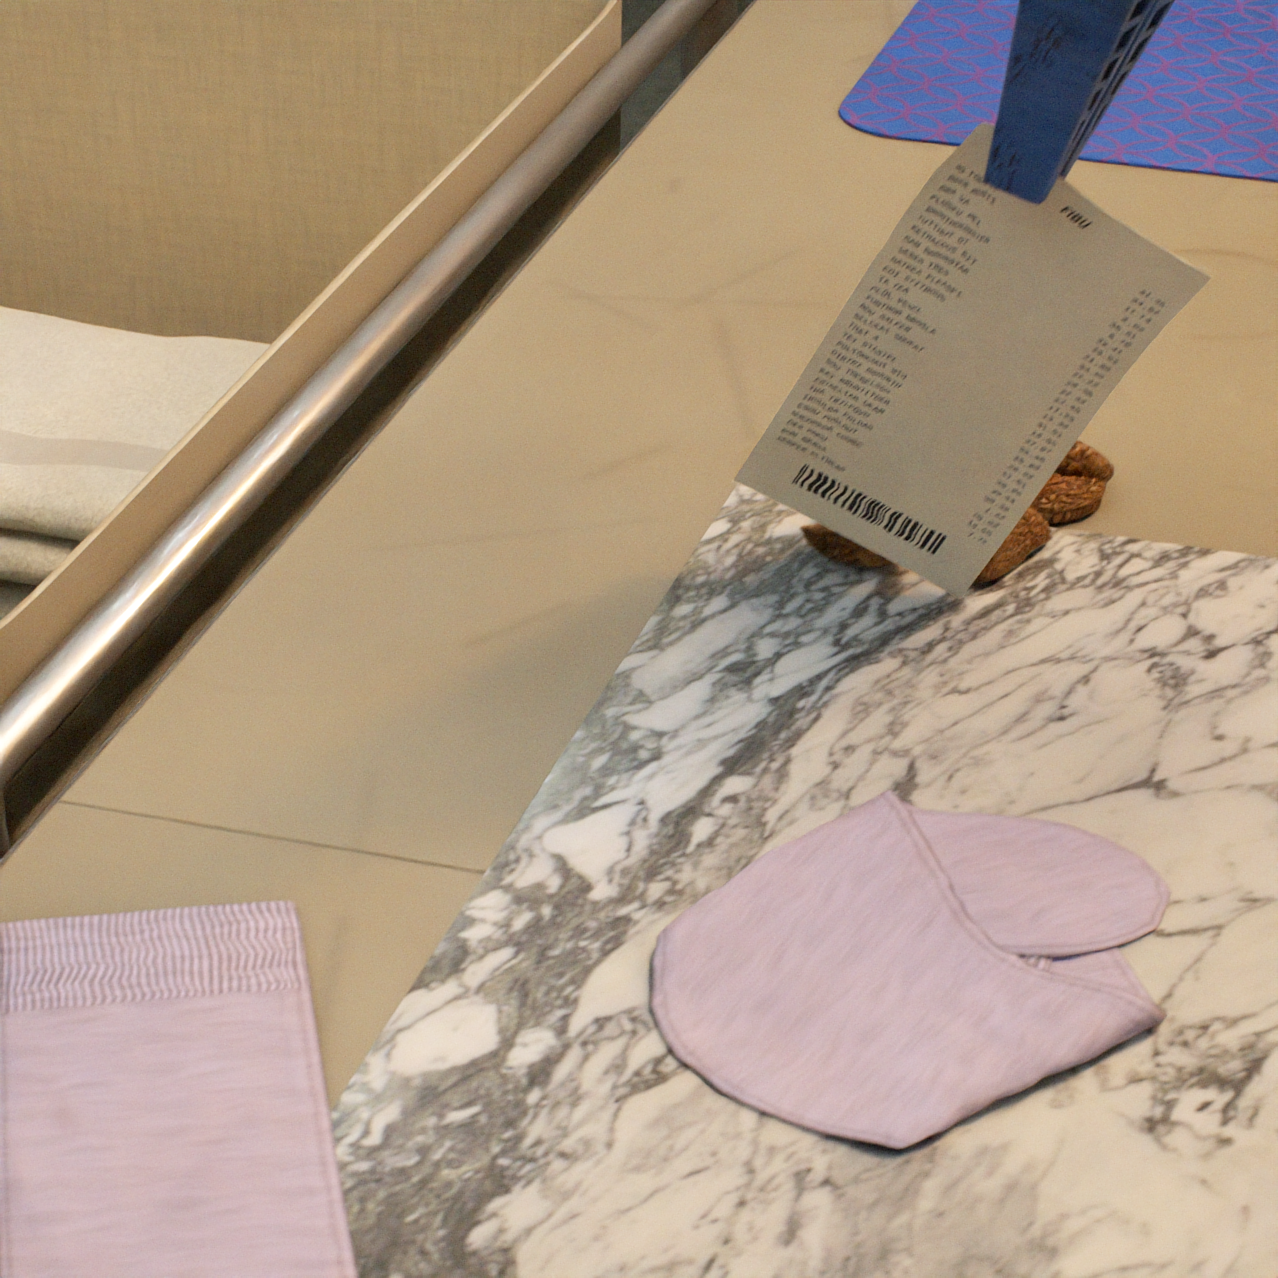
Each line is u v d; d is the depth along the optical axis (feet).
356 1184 2.434
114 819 2.847
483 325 3.707
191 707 3.005
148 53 5.338
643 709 3.007
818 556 3.256
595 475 3.402
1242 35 4.518
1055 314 2.933
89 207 5.584
